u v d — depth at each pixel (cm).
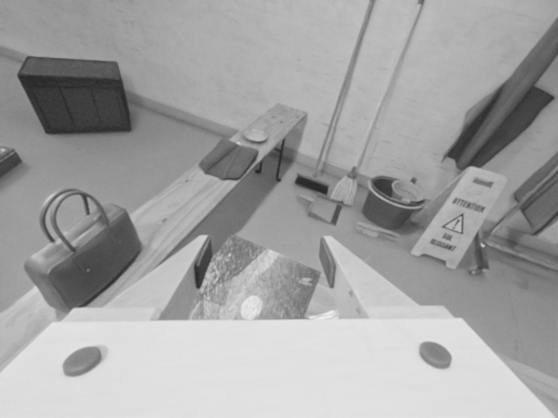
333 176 239.1
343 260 13.0
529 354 147.9
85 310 8.4
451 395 5.1
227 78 223.9
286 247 174.0
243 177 140.6
